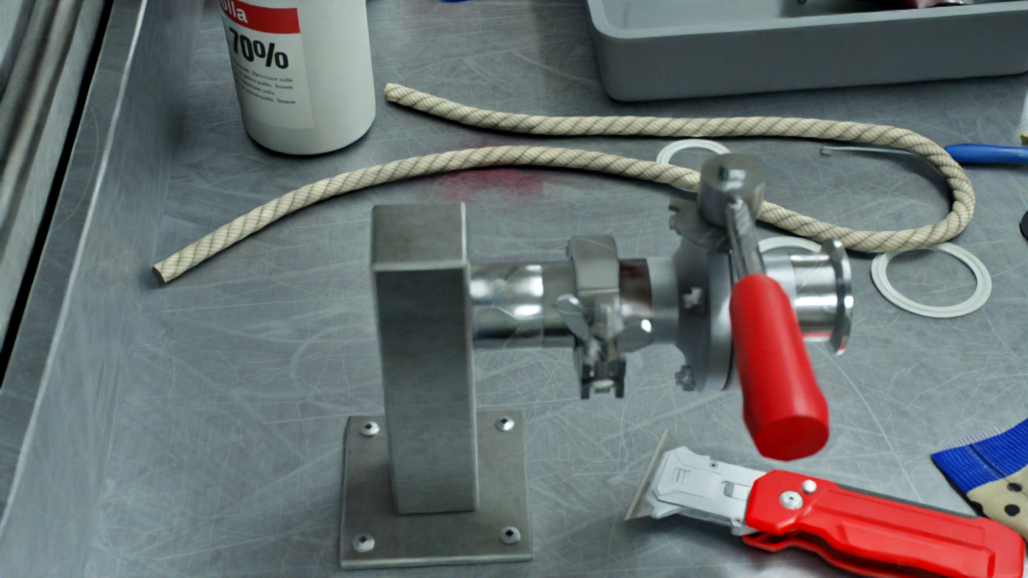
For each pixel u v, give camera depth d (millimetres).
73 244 667
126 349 738
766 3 982
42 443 597
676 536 666
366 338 759
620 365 563
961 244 810
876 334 759
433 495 658
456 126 893
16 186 621
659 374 739
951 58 904
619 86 895
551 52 950
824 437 467
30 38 692
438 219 573
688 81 896
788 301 503
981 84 918
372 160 869
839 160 865
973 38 894
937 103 905
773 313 493
